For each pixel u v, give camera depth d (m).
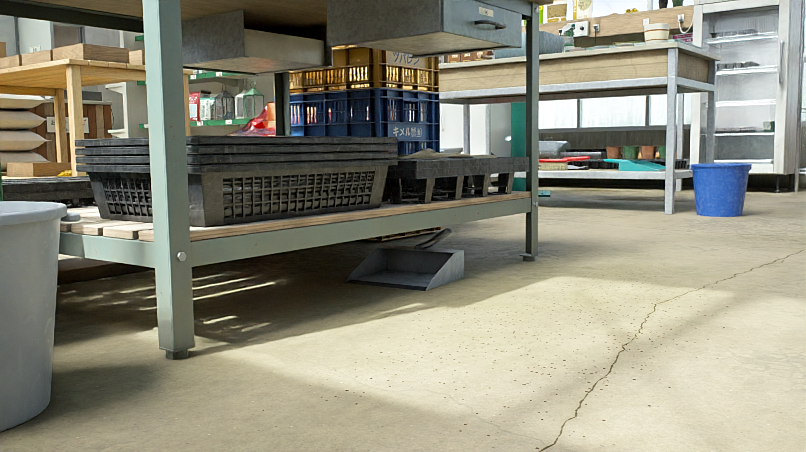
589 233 2.777
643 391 0.986
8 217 0.833
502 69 3.973
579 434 0.841
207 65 2.355
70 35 11.196
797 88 5.072
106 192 1.394
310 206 1.431
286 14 2.176
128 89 6.109
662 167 3.818
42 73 3.616
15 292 0.862
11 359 0.869
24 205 1.036
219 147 1.214
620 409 0.919
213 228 1.221
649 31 3.515
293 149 1.348
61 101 4.465
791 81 4.889
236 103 5.567
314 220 1.398
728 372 1.063
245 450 0.808
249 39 2.150
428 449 0.805
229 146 1.230
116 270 1.965
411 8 1.739
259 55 2.183
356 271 1.858
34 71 3.524
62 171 4.146
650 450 0.795
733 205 3.336
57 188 1.677
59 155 4.486
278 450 0.807
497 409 0.925
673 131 3.451
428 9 1.711
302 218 1.377
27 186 1.623
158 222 1.148
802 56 4.833
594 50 3.626
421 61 2.735
